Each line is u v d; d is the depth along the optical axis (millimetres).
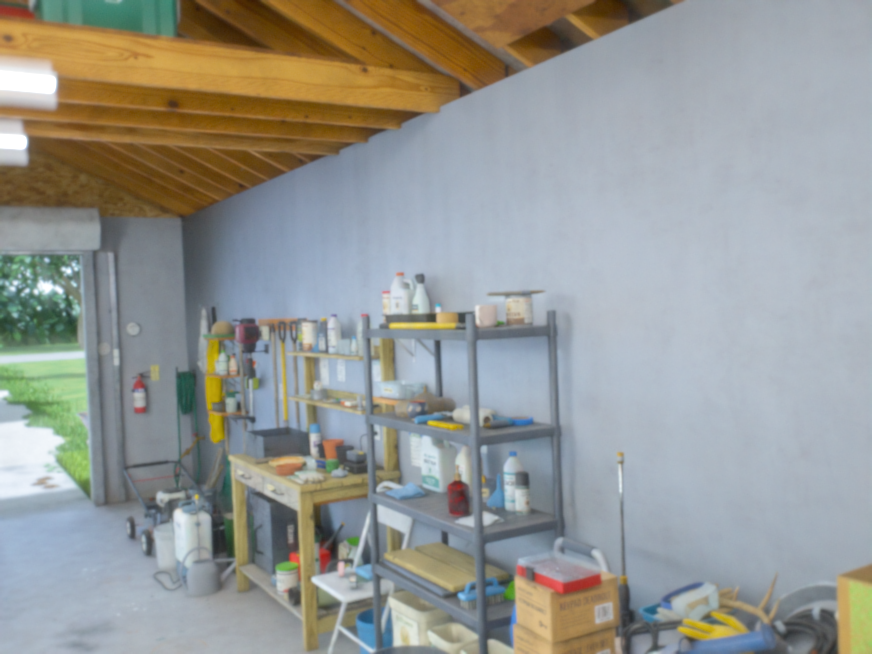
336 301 5422
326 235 5510
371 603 4726
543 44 3580
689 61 2846
